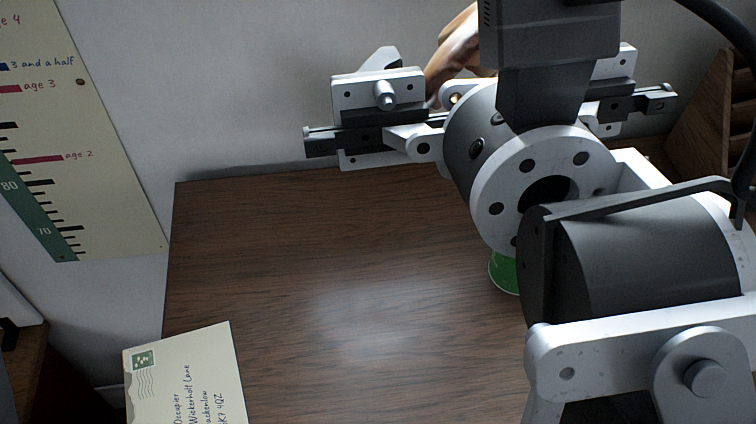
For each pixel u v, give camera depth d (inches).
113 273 36.68
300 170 30.43
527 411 6.37
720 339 5.40
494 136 8.47
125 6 22.86
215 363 23.70
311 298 25.69
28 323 38.74
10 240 32.77
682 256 6.12
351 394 23.06
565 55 7.50
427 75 12.54
